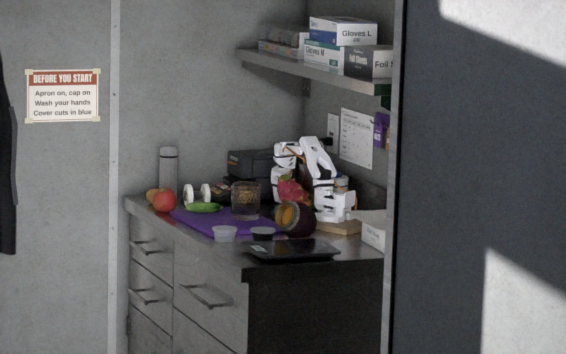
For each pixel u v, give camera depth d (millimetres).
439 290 2595
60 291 4468
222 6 4518
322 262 3710
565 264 2281
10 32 4280
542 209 2324
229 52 4551
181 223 4111
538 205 2333
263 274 3651
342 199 4098
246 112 4606
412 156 2650
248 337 3667
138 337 4470
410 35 2636
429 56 2585
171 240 4158
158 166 4523
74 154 4414
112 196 4481
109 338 4553
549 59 2290
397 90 2681
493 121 2428
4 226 4341
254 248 3751
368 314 3786
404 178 2678
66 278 4469
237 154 4453
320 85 4551
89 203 4458
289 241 3845
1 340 4422
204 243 3875
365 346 3798
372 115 4239
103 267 4509
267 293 3665
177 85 4504
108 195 4477
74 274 4477
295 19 4618
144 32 4436
